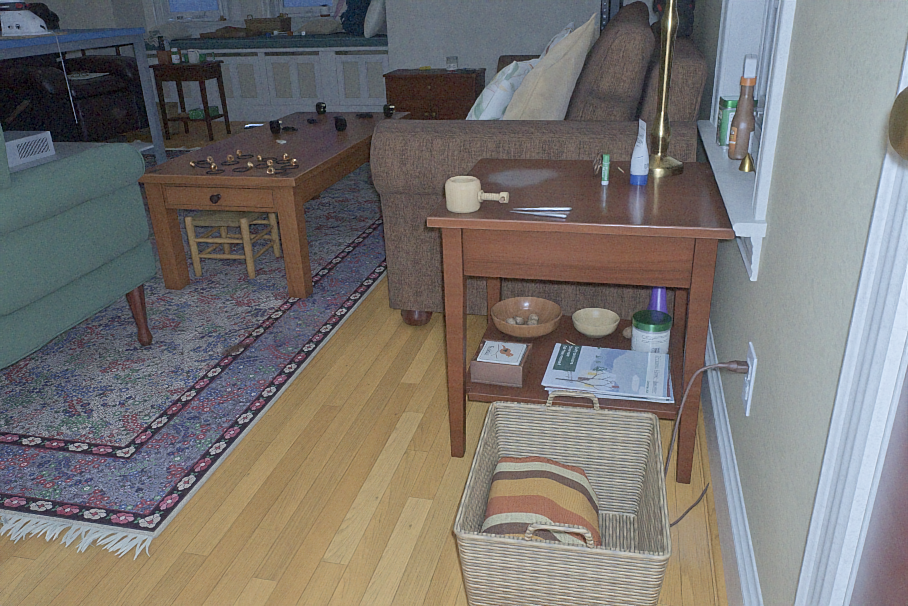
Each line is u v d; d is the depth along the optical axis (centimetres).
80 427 190.8
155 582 140.1
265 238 305.8
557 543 111.4
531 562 114.1
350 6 621.2
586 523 132.8
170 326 247.0
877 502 64.7
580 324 188.6
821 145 91.1
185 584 139.3
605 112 212.4
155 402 201.2
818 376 85.6
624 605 114.5
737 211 131.0
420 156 206.9
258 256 289.2
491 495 136.2
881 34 71.1
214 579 140.3
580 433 148.0
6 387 211.9
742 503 128.1
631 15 260.3
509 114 217.8
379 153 209.8
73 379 215.0
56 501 162.9
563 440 149.3
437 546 146.4
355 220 352.8
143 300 228.4
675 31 163.5
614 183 167.9
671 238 142.1
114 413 196.6
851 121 79.1
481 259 153.3
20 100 492.6
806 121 100.0
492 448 146.7
